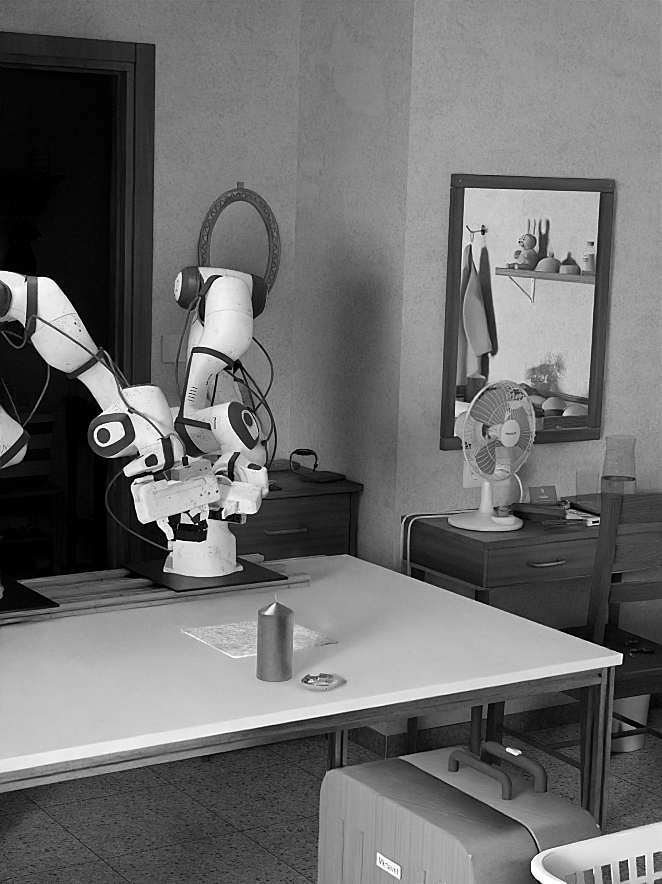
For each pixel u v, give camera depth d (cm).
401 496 498.4
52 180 669.1
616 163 524.3
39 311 344.7
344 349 516.4
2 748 279.7
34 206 685.1
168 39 504.1
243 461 361.8
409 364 493.0
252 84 521.4
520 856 262.6
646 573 557.1
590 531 485.6
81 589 377.3
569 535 481.4
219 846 437.9
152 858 428.9
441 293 495.5
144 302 510.9
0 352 688.4
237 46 516.8
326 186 520.0
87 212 700.0
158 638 349.3
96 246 704.4
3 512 699.4
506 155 500.9
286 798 473.4
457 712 522.1
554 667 339.0
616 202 526.6
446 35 483.1
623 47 518.9
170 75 506.1
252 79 521.2
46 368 700.3
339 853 289.4
